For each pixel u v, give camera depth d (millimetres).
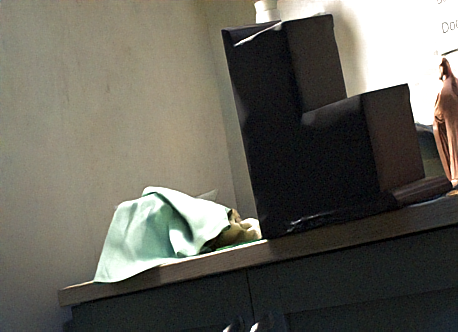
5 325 1628
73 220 1746
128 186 1837
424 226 1126
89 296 1603
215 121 2007
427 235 1149
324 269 1266
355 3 1757
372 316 1226
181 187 1922
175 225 1538
